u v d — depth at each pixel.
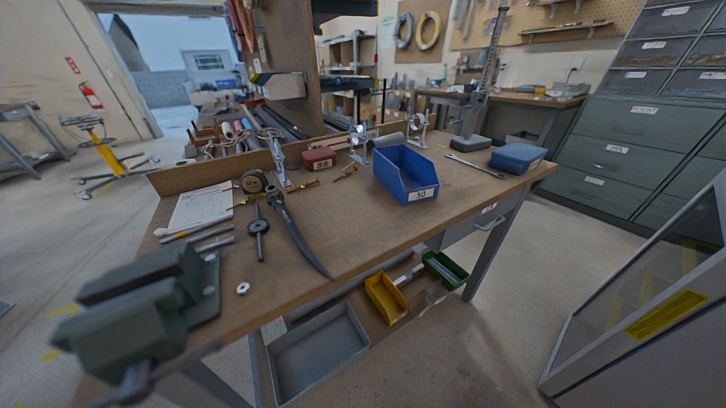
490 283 1.249
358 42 4.139
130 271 0.259
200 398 0.381
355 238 0.441
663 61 1.280
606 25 1.558
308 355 0.825
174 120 5.923
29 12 3.061
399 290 1.044
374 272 1.084
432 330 1.049
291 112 1.143
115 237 1.766
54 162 3.423
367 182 0.643
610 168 1.535
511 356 0.943
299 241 0.415
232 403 0.464
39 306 1.261
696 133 1.207
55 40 3.276
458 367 0.919
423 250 1.253
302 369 0.788
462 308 1.133
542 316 1.080
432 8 2.676
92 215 2.062
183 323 0.266
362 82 1.231
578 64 1.745
